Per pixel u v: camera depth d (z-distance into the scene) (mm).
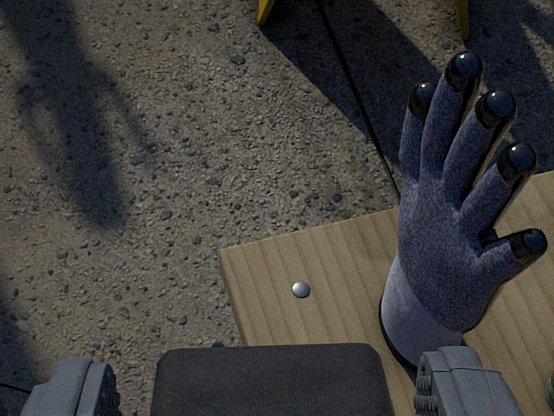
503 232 829
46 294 1691
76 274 1710
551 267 816
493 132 586
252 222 1768
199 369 163
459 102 613
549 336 788
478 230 631
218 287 1708
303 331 783
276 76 1914
